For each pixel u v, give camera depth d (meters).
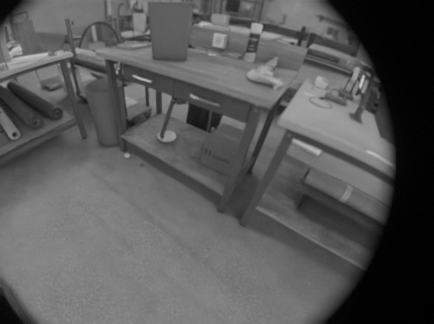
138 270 1.083
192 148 1.623
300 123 0.725
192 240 1.234
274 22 5.327
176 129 1.830
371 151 0.611
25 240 1.159
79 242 1.186
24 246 1.129
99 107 1.621
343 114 0.823
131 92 2.907
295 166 1.428
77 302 0.931
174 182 1.597
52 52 1.477
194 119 1.989
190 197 1.489
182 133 1.784
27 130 1.676
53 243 1.165
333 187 1.139
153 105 2.610
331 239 0.982
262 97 0.766
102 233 1.242
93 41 6.023
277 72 1.056
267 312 0.925
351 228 0.941
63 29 5.198
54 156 1.778
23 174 1.589
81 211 1.356
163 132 1.638
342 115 0.814
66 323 0.847
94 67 2.036
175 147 1.624
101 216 1.336
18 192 1.442
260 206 1.149
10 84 2.253
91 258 1.117
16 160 1.715
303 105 0.856
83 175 1.615
